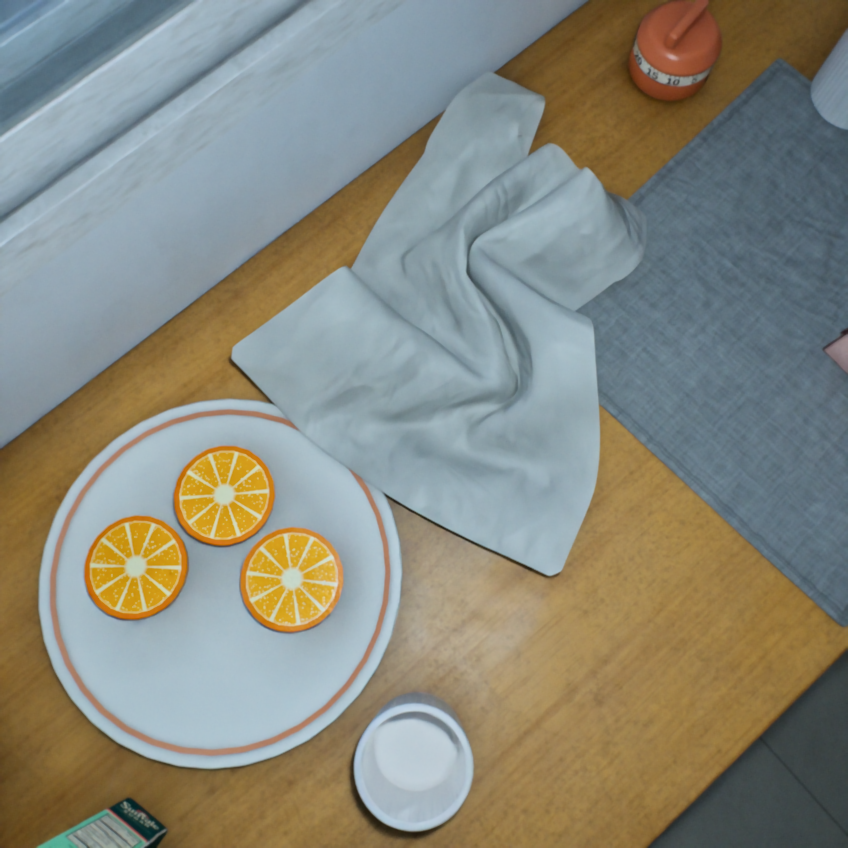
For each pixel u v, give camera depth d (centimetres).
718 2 75.3
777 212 70.3
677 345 67.5
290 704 59.3
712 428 65.8
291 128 59.7
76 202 49.5
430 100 70.5
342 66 58.1
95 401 66.7
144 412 66.4
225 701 60.0
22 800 59.7
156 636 61.5
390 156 71.8
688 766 60.0
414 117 70.9
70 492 62.5
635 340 67.6
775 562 63.3
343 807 59.5
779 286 68.7
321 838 59.0
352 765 60.1
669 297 68.5
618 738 60.5
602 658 61.8
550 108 72.8
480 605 62.8
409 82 65.9
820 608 62.6
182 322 68.2
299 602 58.5
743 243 69.6
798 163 71.3
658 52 68.5
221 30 49.3
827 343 67.5
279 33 51.3
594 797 59.6
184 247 62.1
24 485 65.1
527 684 61.4
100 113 47.8
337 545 62.7
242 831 59.1
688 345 67.5
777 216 70.2
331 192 71.1
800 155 71.5
